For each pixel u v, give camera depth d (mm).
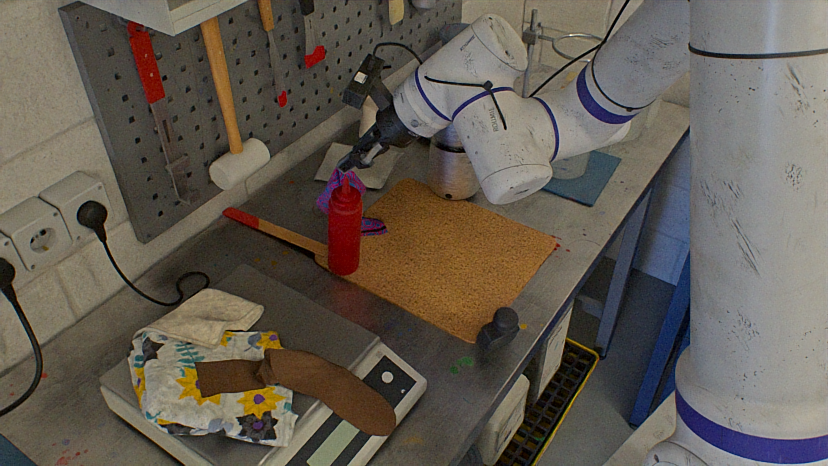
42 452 970
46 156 1015
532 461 1885
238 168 1217
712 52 522
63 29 965
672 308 1701
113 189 1137
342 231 1142
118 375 973
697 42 538
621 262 1950
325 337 1026
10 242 958
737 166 535
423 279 1219
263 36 1261
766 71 497
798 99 496
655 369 1847
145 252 1248
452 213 1355
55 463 957
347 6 1429
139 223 1181
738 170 536
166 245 1285
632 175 1457
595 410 2078
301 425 932
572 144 1003
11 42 912
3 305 1050
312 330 1036
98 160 1092
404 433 994
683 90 2057
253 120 1321
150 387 895
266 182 1459
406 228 1321
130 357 990
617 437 2010
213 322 997
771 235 540
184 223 1303
